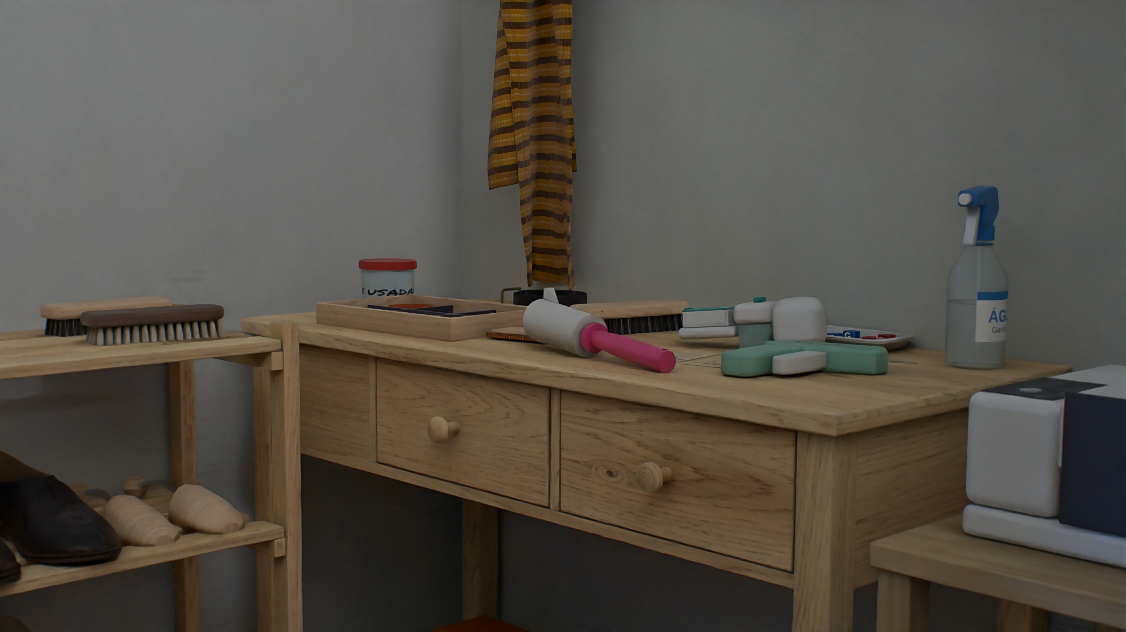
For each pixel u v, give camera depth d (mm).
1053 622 1565
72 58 1793
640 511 1418
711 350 1622
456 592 2317
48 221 1789
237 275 1984
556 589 2156
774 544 1297
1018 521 1165
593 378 1434
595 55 2015
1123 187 1473
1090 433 1111
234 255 1978
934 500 1373
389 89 2139
